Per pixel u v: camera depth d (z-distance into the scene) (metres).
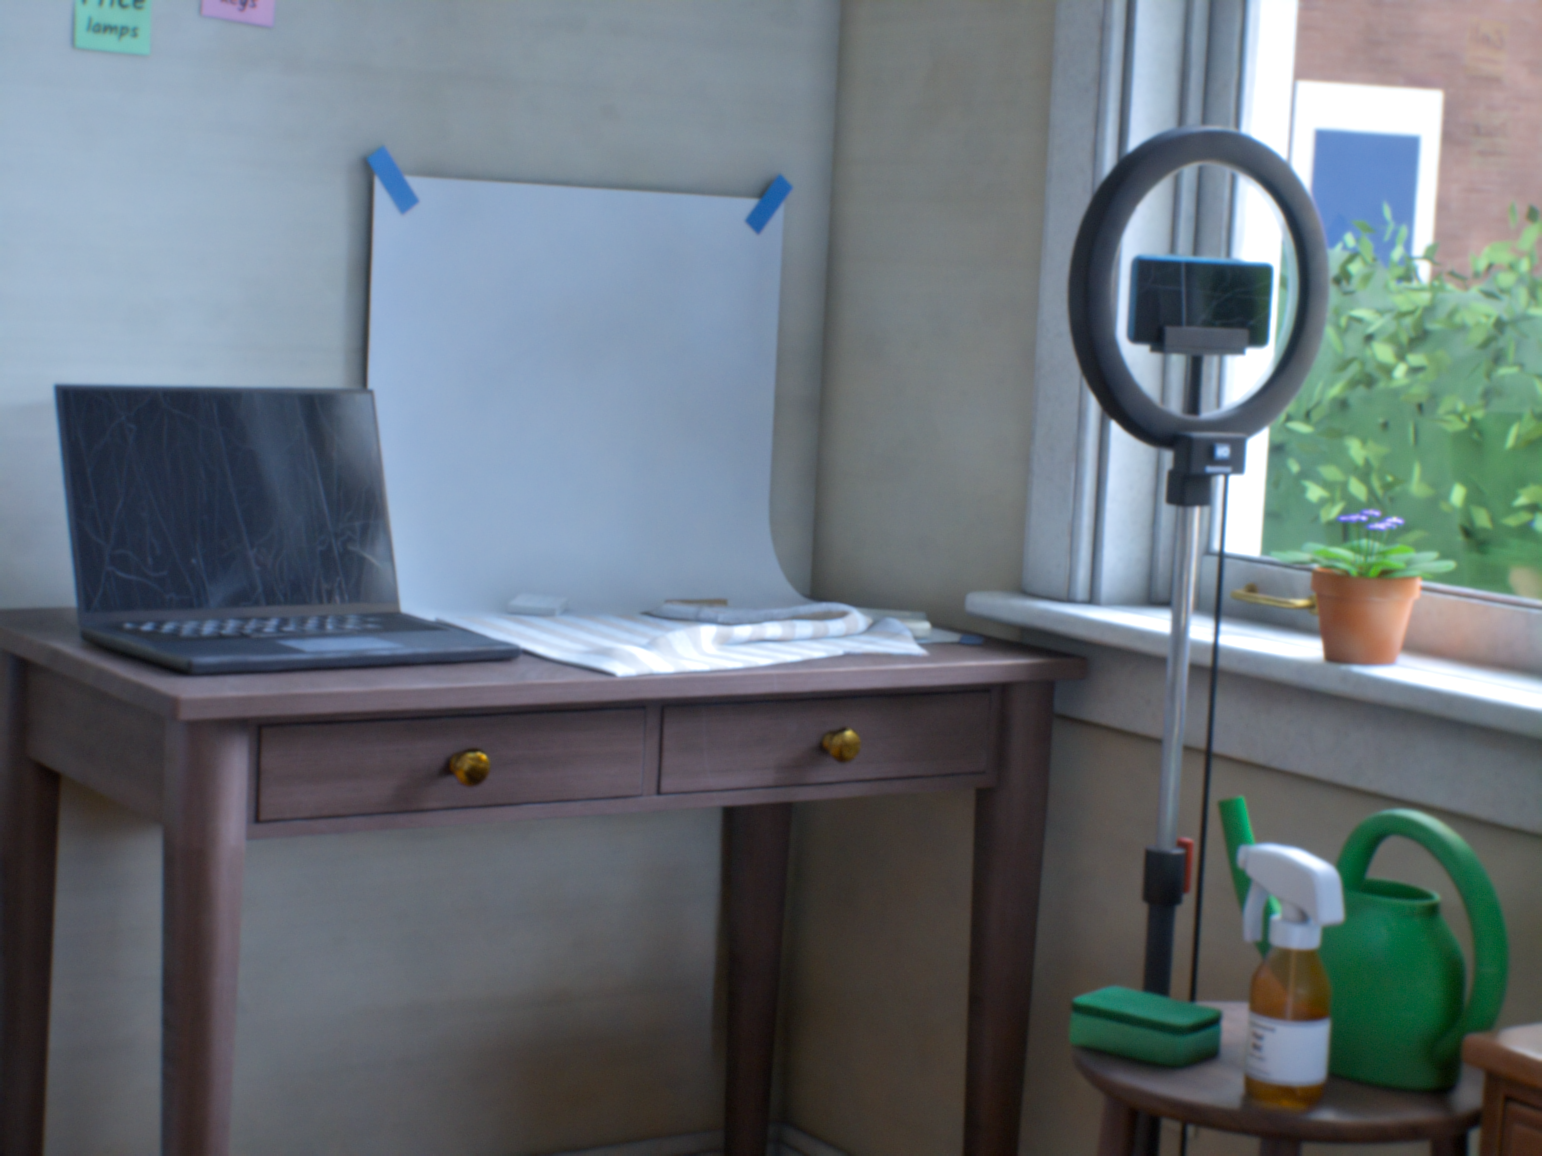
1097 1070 2.024
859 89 3.226
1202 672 2.736
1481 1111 1.976
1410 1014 1.995
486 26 3.018
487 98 3.029
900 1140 3.194
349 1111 3.080
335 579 2.749
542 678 2.515
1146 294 2.299
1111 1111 2.098
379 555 2.783
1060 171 2.892
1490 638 2.568
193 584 2.660
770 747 2.689
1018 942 2.866
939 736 2.796
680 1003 3.295
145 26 2.817
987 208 3.033
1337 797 2.612
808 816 3.337
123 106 2.815
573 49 3.077
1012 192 2.997
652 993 3.273
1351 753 2.571
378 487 2.798
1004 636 3.021
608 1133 3.263
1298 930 1.946
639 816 3.236
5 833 2.756
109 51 2.801
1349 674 2.493
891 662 2.731
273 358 2.932
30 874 2.768
